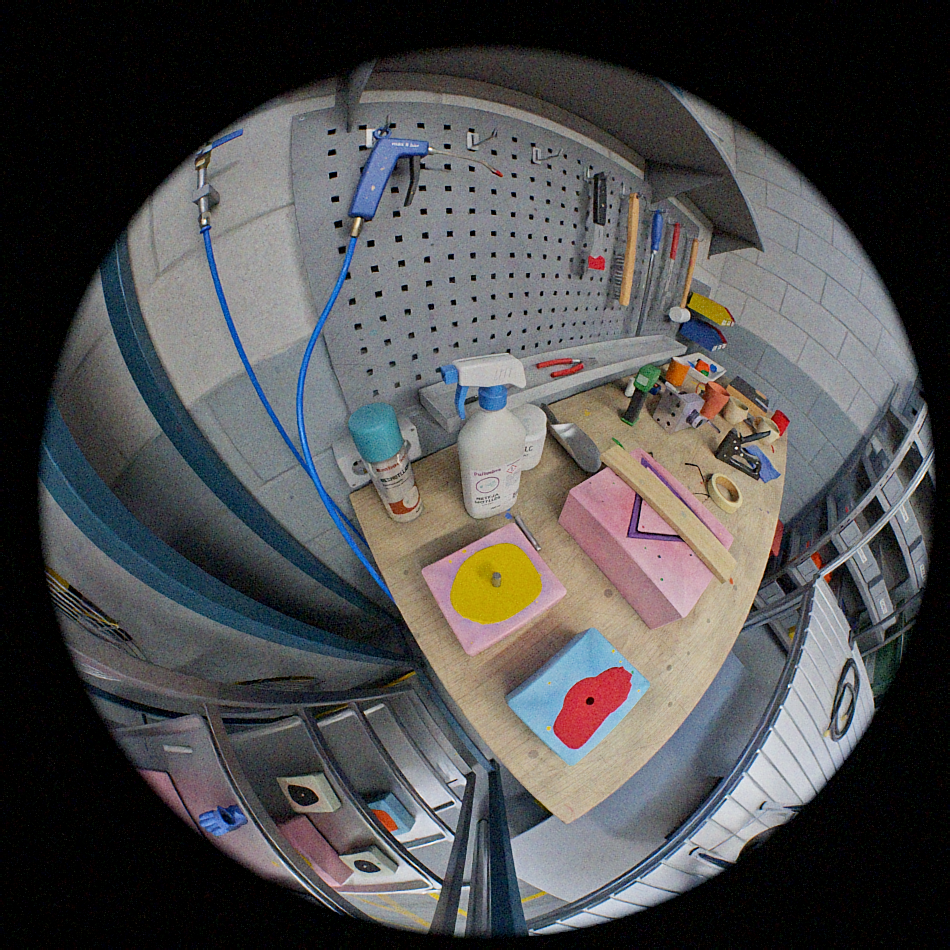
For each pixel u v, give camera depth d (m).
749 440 0.466
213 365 0.203
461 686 0.290
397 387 0.402
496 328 0.424
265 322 0.222
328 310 0.214
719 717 0.558
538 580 0.325
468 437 0.325
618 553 0.336
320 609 0.722
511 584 0.323
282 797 0.141
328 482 0.463
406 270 0.272
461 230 0.260
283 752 0.211
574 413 0.648
